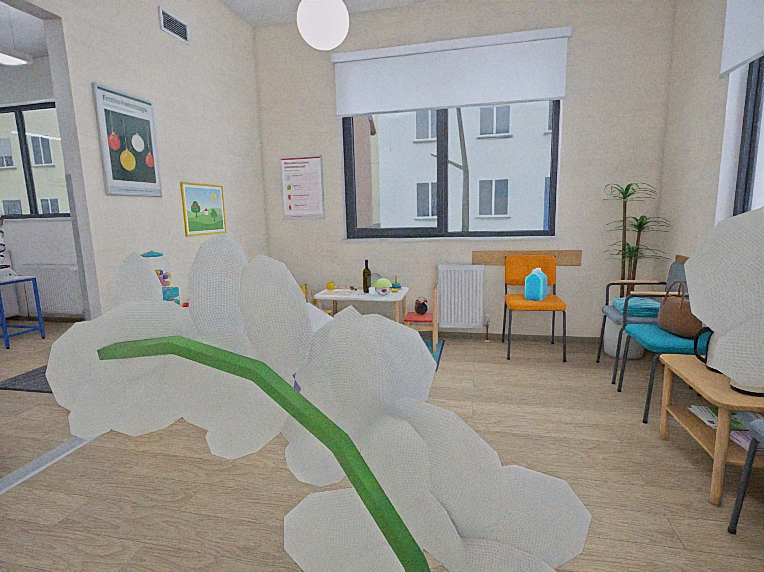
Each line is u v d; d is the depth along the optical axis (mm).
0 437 2493
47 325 5136
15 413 2800
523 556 86
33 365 3723
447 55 3738
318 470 103
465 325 4042
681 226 3199
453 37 3745
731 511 1733
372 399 87
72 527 1746
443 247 4067
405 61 3826
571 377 3137
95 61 2443
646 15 3398
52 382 126
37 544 1659
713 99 2781
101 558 1582
